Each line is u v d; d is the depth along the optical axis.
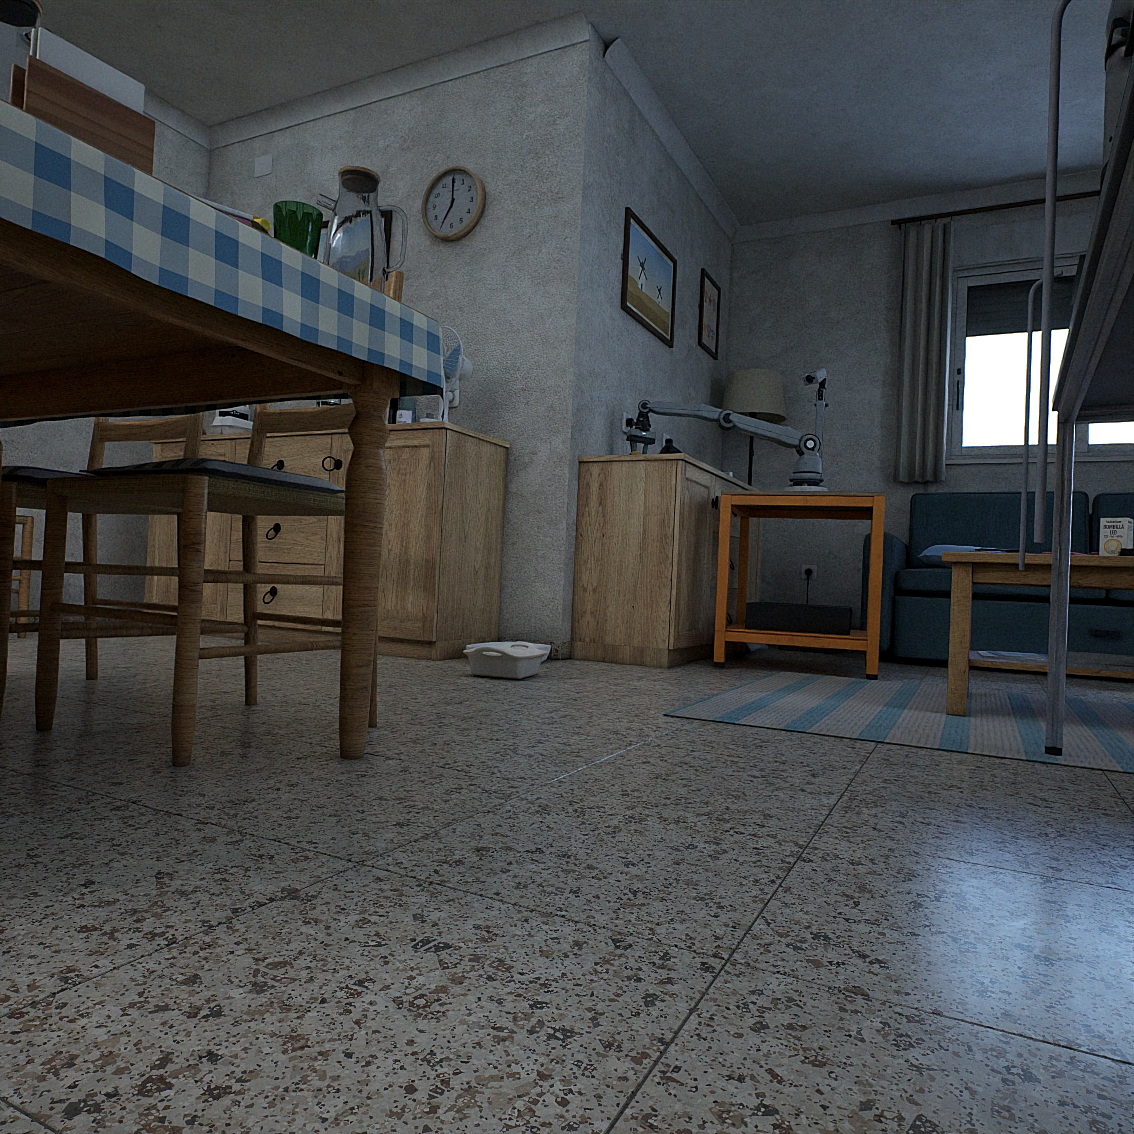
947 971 0.673
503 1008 0.583
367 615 1.325
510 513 3.215
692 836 1.004
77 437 3.562
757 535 4.063
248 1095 0.473
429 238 3.451
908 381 4.369
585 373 3.200
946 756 1.583
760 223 4.789
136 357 1.610
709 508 3.309
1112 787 1.379
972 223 4.330
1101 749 1.713
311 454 3.124
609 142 3.324
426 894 0.784
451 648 2.930
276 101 3.773
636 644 3.036
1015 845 1.028
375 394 1.324
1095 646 3.270
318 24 3.221
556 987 0.617
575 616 3.156
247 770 1.220
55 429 3.476
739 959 0.678
